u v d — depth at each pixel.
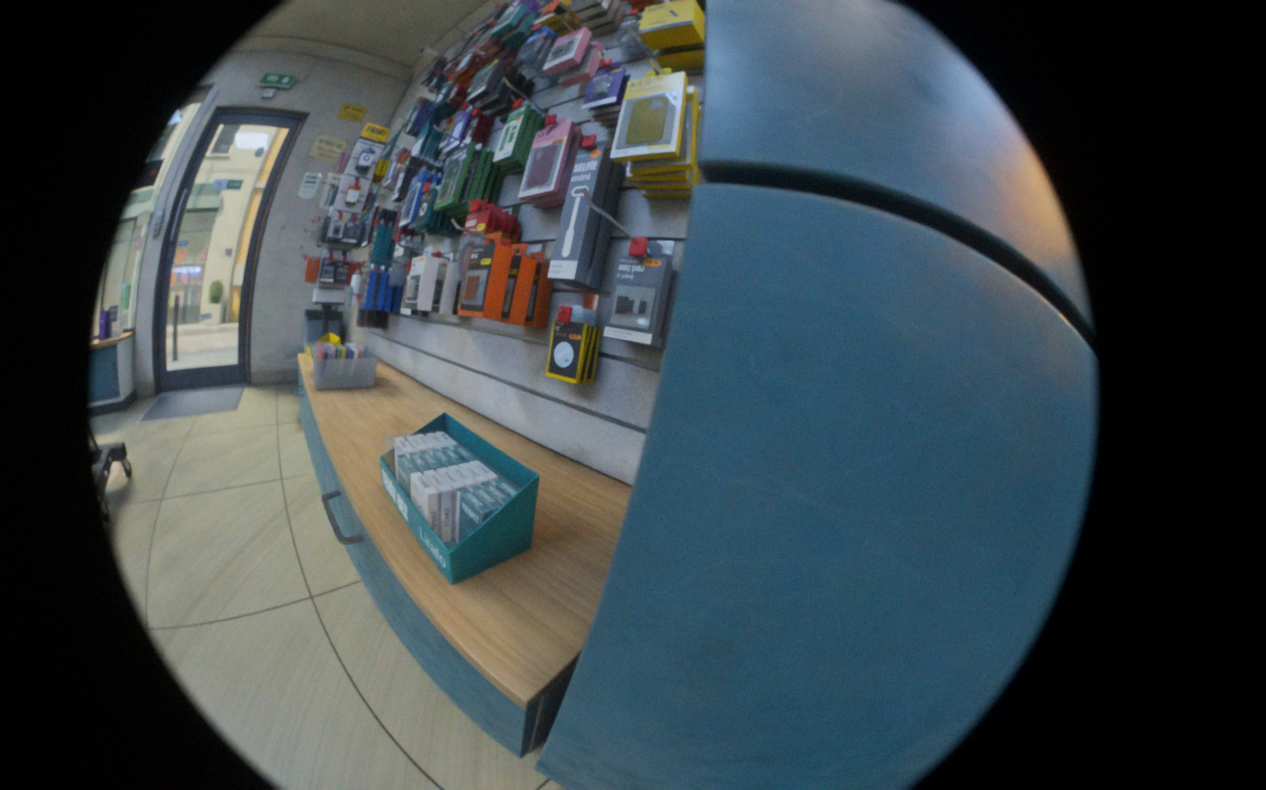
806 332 0.055
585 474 0.509
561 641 0.193
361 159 0.873
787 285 0.056
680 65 0.321
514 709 0.151
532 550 0.300
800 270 0.054
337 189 0.910
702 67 0.311
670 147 0.279
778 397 0.059
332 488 0.429
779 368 0.059
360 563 0.380
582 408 0.540
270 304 1.269
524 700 0.133
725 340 0.065
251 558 0.351
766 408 0.061
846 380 0.050
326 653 0.280
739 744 0.059
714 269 0.064
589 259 0.439
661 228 0.421
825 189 0.050
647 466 0.078
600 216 0.432
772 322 0.059
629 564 0.084
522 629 0.197
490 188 0.588
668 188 0.374
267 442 0.824
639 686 0.085
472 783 0.158
